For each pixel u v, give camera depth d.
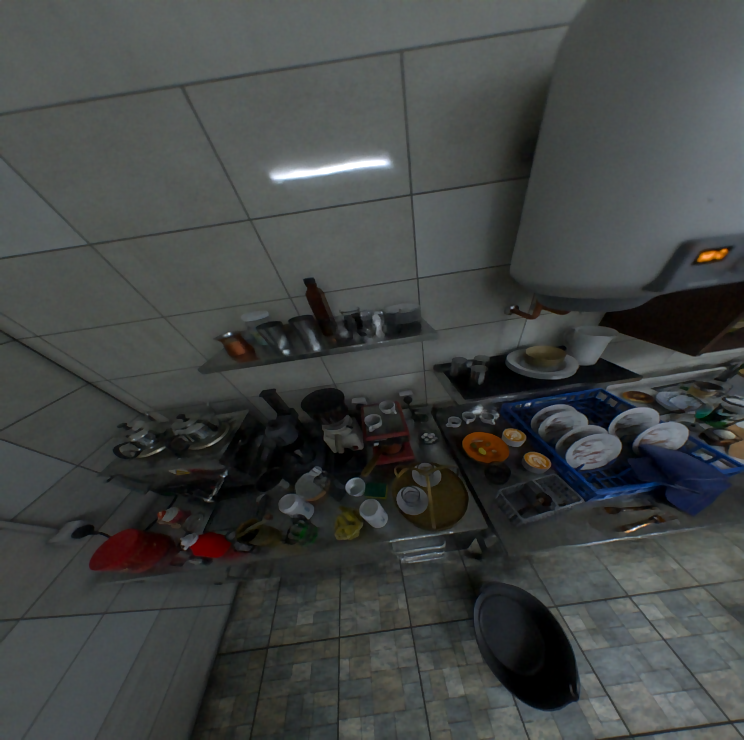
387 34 0.387
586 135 0.329
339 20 0.373
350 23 0.376
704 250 0.331
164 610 0.885
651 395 1.123
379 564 1.241
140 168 0.469
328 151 0.480
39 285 0.602
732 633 0.899
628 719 0.778
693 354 0.653
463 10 0.379
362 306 0.741
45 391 0.732
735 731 0.737
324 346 0.625
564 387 0.768
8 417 0.648
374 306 0.745
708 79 0.248
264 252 0.601
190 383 0.900
